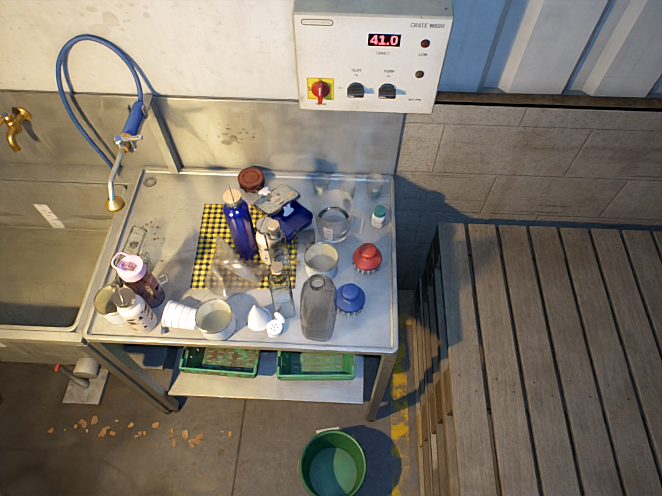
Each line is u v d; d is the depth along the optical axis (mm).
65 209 1768
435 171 1647
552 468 1316
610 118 1412
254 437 2034
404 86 1203
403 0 1076
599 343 1510
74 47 1290
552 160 1574
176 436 2035
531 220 1862
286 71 1324
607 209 1781
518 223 1883
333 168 1640
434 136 1507
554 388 1434
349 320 1379
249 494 1919
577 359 1482
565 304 1583
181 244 1516
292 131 1501
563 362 1477
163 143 1520
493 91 1433
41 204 1748
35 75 1376
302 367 1963
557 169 1609
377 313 1391
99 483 1938
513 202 1772
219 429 2051
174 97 1414
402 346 2253
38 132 1558
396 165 1630
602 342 1512
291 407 2102
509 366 1470
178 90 1398
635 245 1708
